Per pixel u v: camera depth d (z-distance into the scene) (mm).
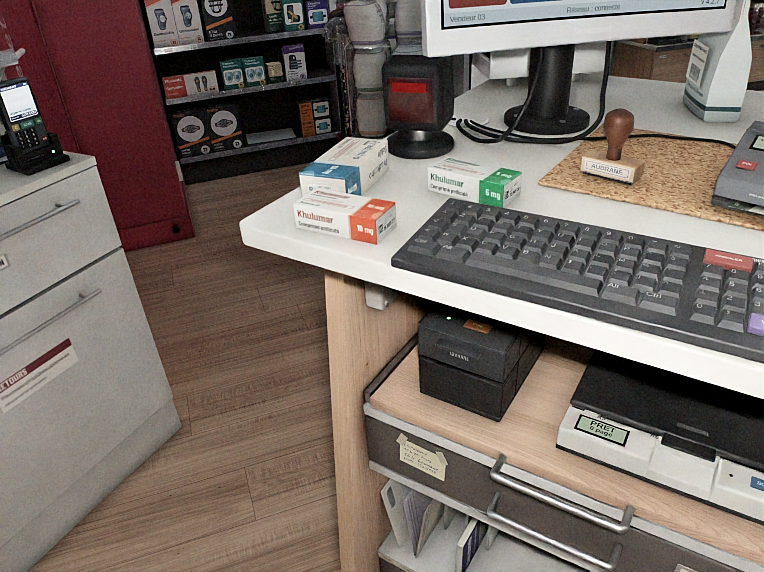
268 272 2515
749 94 930
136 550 1407
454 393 787
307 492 1534
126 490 1564
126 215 2679
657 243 485
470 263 491
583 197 621
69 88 2332
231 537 1429
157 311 2304
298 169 3539
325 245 559
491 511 749
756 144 583
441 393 801
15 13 1861
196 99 3178
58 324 1295
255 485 1562
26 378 1251
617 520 684
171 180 2672
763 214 537
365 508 953
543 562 1009
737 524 621
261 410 1804
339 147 683
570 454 720
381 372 865
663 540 658
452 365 774
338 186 612
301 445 1675
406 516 981
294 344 2078
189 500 1529
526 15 608
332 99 3700
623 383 748
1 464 1238
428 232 531
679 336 406
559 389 819
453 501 842
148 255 2708
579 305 437
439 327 747
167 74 3331
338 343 767
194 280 2492
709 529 619
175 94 3147
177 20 2975
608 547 712
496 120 864
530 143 772
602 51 996
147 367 1567
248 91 3260
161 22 2950
